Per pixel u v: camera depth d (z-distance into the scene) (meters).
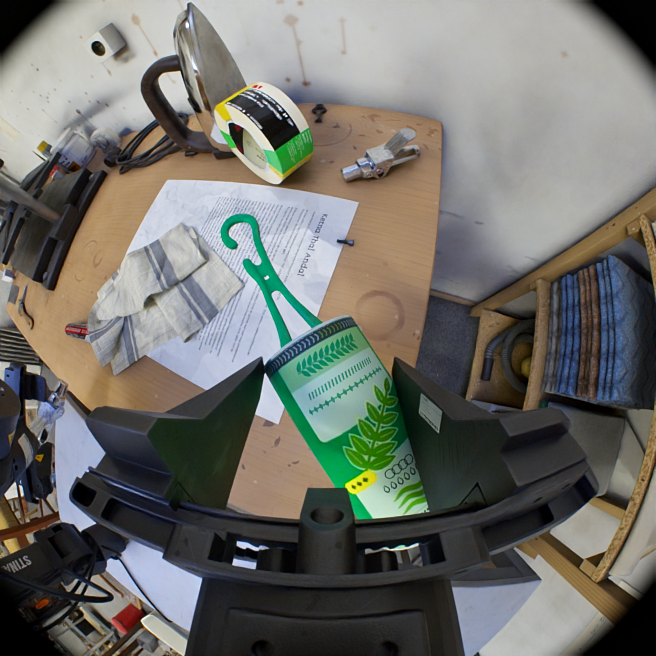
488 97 0.218
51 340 0.304
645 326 0.232
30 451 0.110
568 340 0.408
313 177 0.282
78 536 0.146
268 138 0.191
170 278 0.261
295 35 0.201
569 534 0.389
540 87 0.153
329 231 0.263
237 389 0.093
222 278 0.267
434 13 0.124
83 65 0.166
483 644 0.114
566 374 0.394
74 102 0.257
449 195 0.474
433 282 0.962
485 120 0.260
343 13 0.157
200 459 0.066
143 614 0.778
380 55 0.216
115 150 0.344
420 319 0.236
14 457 0.083
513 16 0.079
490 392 0.841
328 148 0.291
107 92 0.266
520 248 0.534
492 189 0.399
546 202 0.350
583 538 0.320
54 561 0.082
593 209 0.282
